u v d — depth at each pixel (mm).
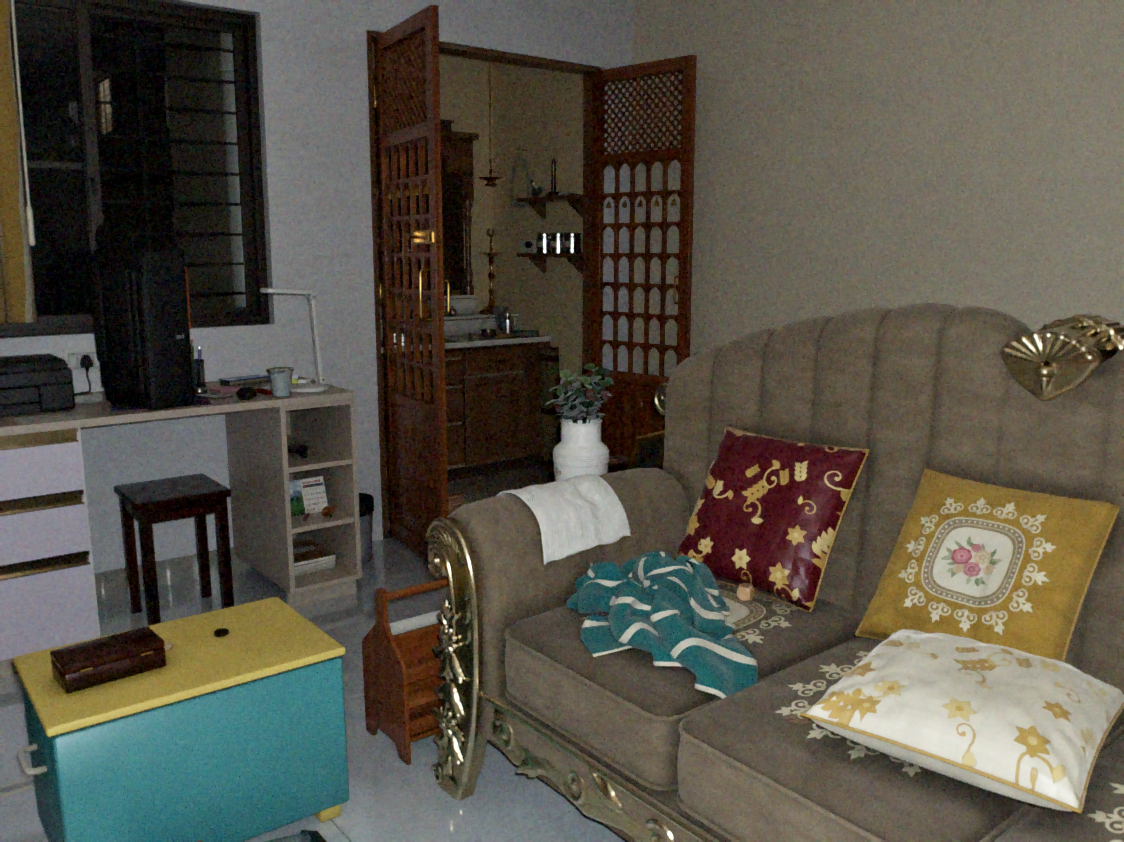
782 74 3835
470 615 1951
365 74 3662
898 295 3535
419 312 3385
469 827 1990
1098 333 1707
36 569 2662
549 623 1871
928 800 1258
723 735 1456
